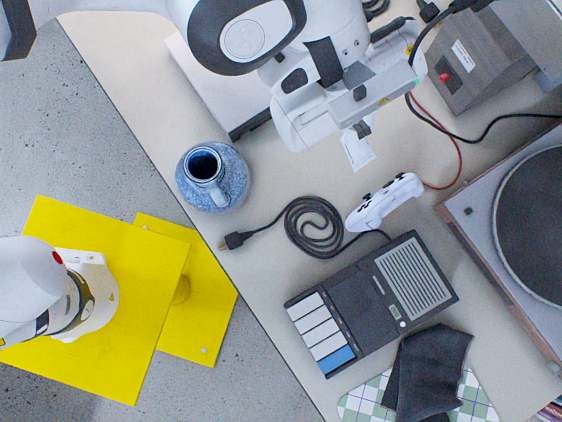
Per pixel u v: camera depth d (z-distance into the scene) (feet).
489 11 2.093
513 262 2.368
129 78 2.790
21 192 5.582
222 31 1.307
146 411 5.227
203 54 1.371
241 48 1.363
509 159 2.496
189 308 5.335
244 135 2.675
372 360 2.556
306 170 2.704
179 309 5.334
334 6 1.431
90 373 2.922
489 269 2.439
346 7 1.457
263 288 2.614
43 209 3.067
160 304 2.976
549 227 2.393
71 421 5.219
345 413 2.509
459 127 2.732
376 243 2.643
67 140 5.665
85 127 5.686
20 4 1.129
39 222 3.055
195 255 5.417
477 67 2.286
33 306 1.829
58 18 2.847
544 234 2.388
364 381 2.541
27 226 3.052
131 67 2.800
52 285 1.852
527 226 2.395
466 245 2.511
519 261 2.369
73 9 1.462
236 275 2.625
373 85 1.486
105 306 2.849
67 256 2.992
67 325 2.512
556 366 2.395
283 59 1.609
